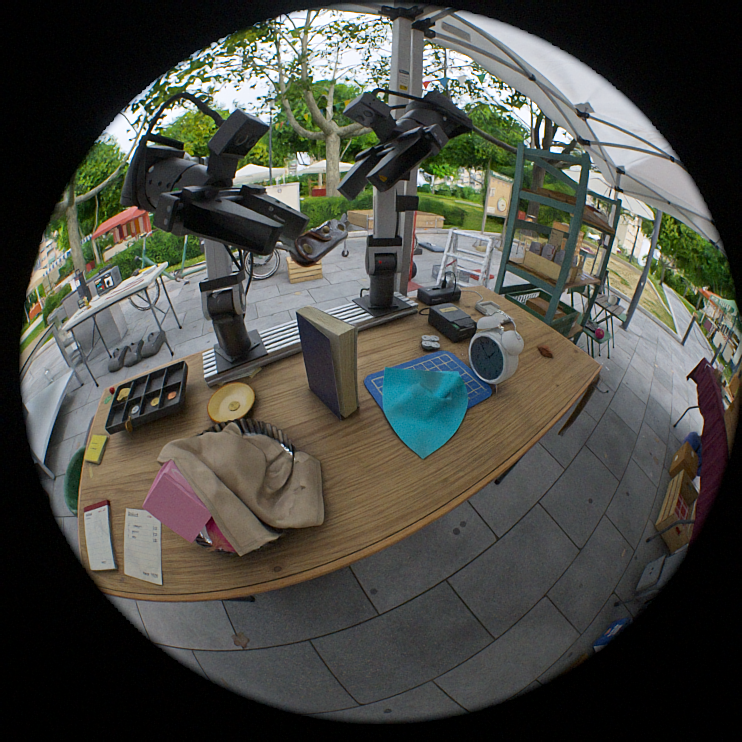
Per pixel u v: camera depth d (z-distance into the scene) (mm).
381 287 676
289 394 493
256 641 417
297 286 2771
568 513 867
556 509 900
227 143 118
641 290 2139
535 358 622
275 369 549
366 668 392
